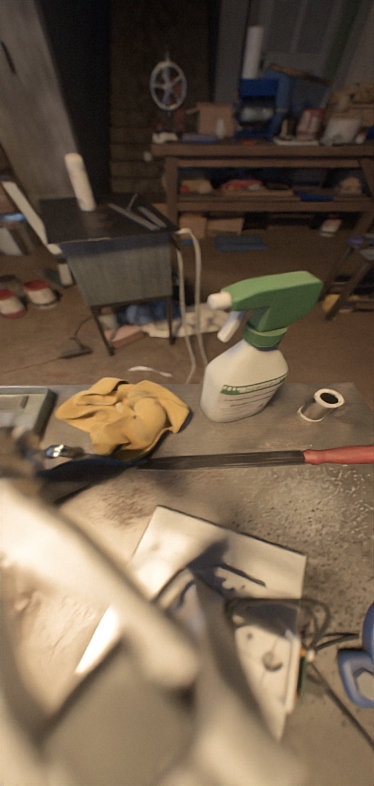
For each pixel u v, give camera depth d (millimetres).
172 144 2007
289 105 2216
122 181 3831
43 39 1967
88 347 1579
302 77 2095
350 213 3359
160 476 356
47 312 1884
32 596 272
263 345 259
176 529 303
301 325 1793
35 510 93
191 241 2663
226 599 193
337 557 295
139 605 82
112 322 1739
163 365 1533
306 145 1998
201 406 421
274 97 1926
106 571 86
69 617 261
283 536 309
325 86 2136
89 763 63
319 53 2920
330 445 387
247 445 387
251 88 1894
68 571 85
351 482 351
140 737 66
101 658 80
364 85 2116
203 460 362
